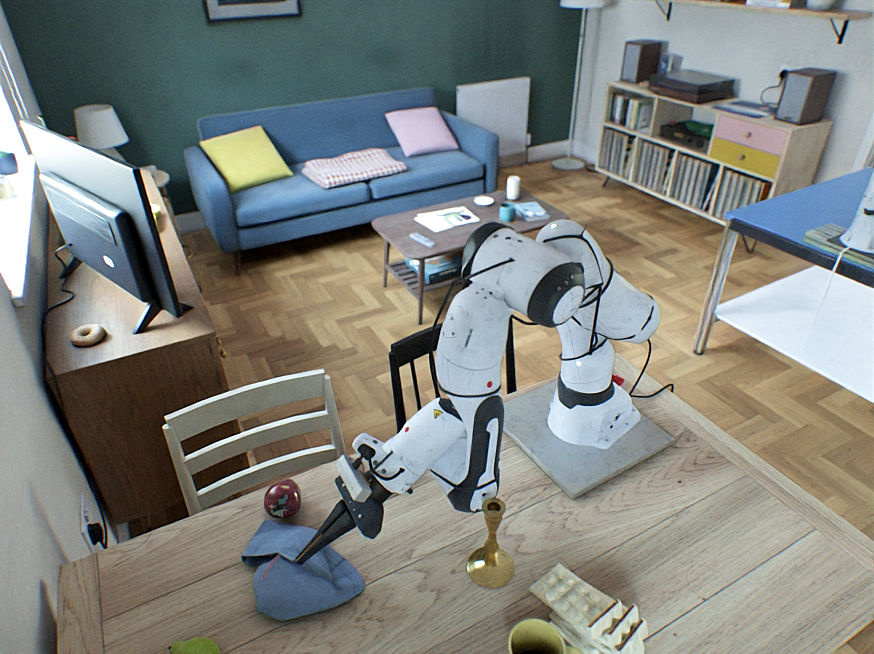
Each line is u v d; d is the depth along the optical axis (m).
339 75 4.193
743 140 3.576
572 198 4.619
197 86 3.800
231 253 3.909
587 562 1.122
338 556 1.138
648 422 1.410
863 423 2.490
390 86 4.409
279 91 4.052
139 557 1.145
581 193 4.704
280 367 2.871
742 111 3.623
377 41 4.207
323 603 1.035
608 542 1.157
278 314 3.272
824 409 2.566
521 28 4.694
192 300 1.851
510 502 1.242
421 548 1.152
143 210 1.496
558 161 5.299
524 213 3.277
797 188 3.601
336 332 3.116
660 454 1.349
